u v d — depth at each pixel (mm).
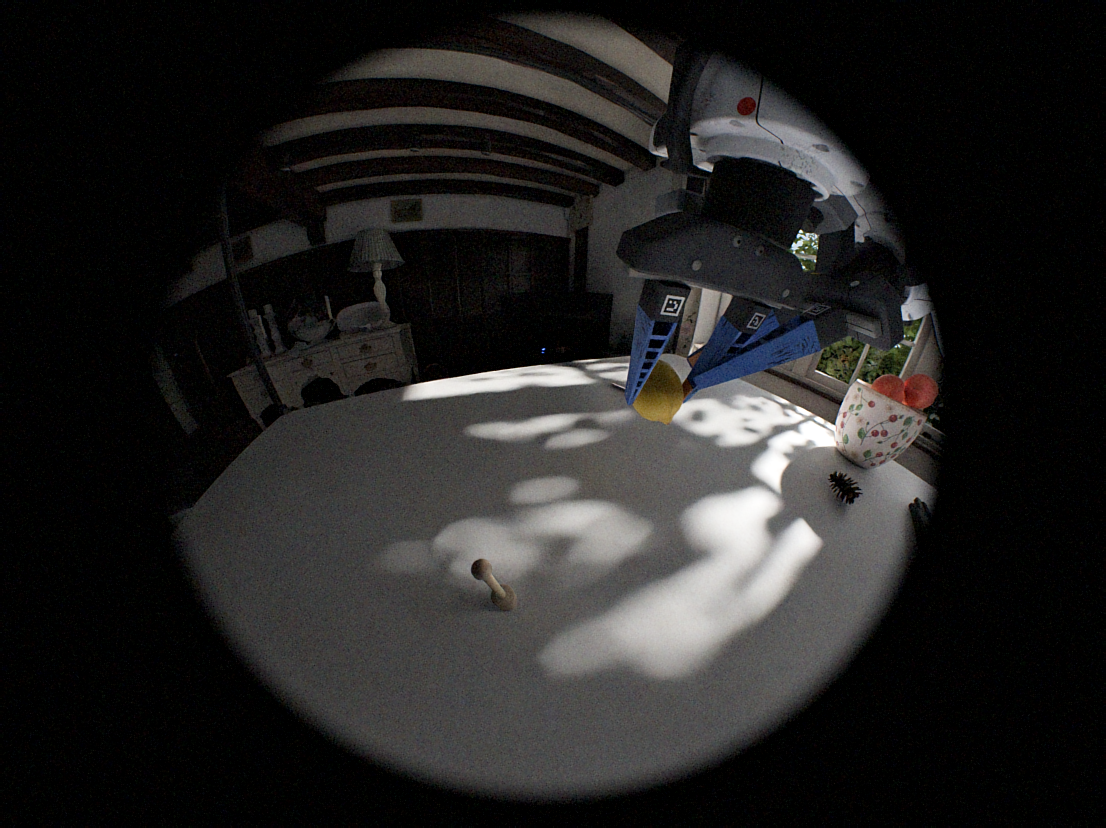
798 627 74
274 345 1094
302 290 1062
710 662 82
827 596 81
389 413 438
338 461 284
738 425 400
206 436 743
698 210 81
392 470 283
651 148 76
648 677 85
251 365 797
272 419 1298
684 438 365
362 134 416
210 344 678
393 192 1016
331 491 227
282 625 68
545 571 175
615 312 1673
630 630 121
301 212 667
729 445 338
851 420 227
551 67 206
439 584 154
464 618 130
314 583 117
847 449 237
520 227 1660
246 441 864
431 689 75
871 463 181
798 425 389
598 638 119
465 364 2096
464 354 2041
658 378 166
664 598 141
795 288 70
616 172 1040
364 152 567
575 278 1976
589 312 1658
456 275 1644
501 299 1942
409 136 532
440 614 130
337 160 530
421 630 114
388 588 140
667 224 69
